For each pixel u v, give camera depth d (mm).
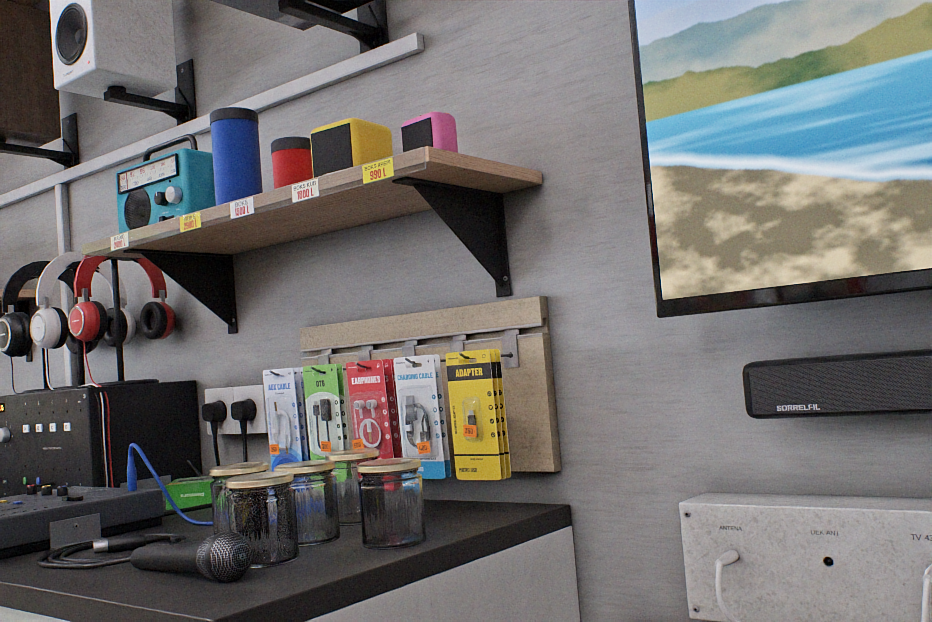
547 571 1134
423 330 1325
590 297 1173
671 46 987
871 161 860
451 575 987
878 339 955
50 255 2046
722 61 951
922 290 837
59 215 1986
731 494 1045
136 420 1595
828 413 904
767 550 954
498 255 1252
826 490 990
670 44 988
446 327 1297
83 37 1519
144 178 1484
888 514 880
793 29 905
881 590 884
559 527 1164
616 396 1150
